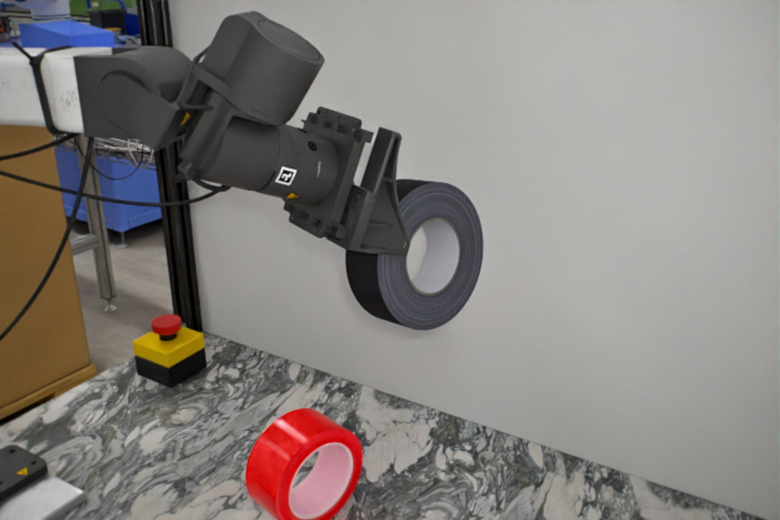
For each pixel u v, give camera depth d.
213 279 1.112
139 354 1.023
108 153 2.795
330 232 0.599
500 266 0.846
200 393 1.000
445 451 0.884
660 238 0.740
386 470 0.851
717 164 0.689
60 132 0.555
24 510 0.770
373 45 0.842
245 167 0.543
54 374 2.177
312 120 0.633
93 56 0.521
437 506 0.795
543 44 0.740
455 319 0.903
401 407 0.969
